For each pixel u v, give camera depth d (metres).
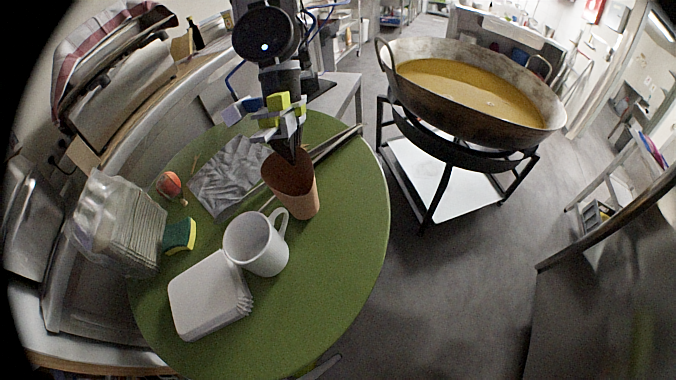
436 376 0.815
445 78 0.800
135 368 0.331
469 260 1.082
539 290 0.808
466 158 0.699
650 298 0.201
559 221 1.173
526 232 1.145
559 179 1.356
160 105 0.403
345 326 0.309
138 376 0.336
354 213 0.401
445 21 4.054
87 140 0.230
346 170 0.449
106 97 0.242
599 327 0.371
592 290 0.467
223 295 0.299
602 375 0.262
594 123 1.964
